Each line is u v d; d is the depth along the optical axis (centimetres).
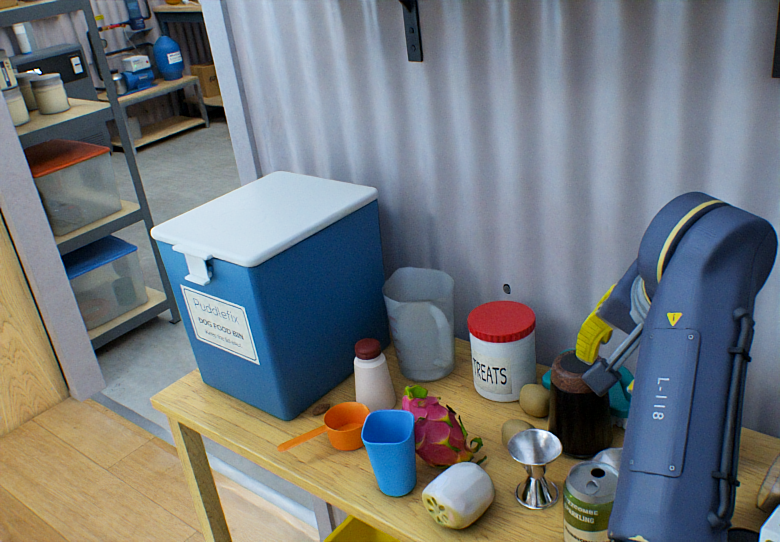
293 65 130.1
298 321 110.6
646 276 61.6
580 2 93.2
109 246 300.8
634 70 92.3
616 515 54.1
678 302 56.7
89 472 235.2
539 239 113.0
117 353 298.1
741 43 83.3
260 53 133.9
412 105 118.0
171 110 611.7
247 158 147.6
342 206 112.8
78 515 218.6
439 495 88.8
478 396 114.7
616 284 74.3
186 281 114.3
